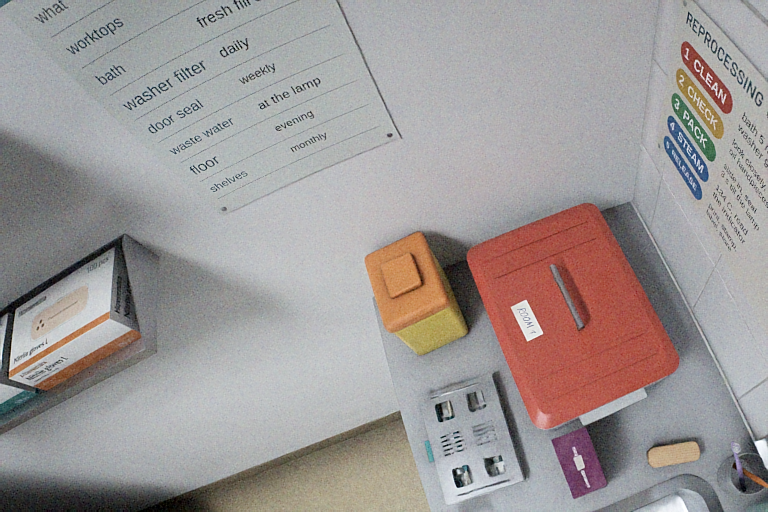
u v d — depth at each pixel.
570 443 0.722
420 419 0.854
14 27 0.243
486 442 0.840
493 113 0.650
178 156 0.457
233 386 1.006
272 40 0.402
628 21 0.582
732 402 0.865
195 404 0.993
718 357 0.883
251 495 1.633
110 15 0.287
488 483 0.788
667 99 0.663
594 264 0.824
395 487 1.665
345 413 1.479
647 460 0.810
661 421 0.854
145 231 0.520
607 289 0.808
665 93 0.661
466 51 0.534
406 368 0.889
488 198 0.827
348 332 1.033
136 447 1.035
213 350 0.843
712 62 0.511
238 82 0.423
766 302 0.625
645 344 0.773
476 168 0.743
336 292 0.877
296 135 0.526
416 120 0.602
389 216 0.755
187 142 0.448
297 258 0.737
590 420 0.759
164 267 0.594
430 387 0.876
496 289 0.808
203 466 1.369
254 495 1.633
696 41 0.521
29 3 0.236
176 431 1.066
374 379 1.331
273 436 1.396
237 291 0.731
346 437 1.697
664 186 0.822
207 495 1.623
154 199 0.488
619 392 0.749
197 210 0.544
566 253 0.832
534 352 0.769
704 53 0.518
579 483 0.701
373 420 1.655
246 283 0.726
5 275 0.428
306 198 0.632
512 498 0.806
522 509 0.799
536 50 0.576
